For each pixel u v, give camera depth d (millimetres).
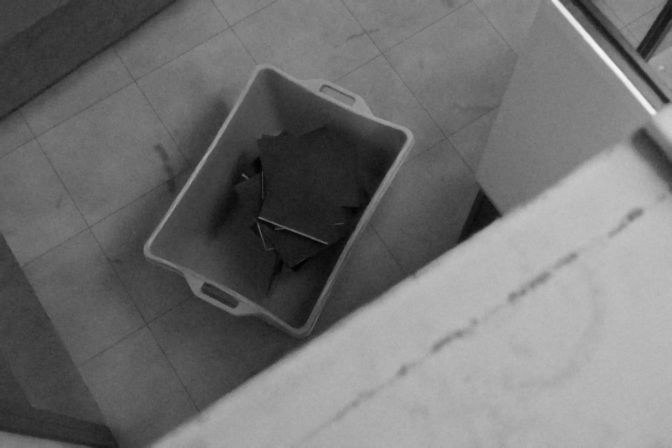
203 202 2035
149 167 2260
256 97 2062
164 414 2059
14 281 2162
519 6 2401
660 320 427
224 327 2124
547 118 1092
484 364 421
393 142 2030
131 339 2117
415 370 421
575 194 449
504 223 444
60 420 1689
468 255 439
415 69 2342
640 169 453
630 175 452
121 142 2283
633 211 445
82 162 2266
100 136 2289
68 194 2238
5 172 2259
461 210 2214
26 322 2128
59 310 2141
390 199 2225
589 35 908
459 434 411
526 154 1215
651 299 431
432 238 2191
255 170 2021
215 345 2110
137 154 2272
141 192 2238
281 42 2373
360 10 2402
